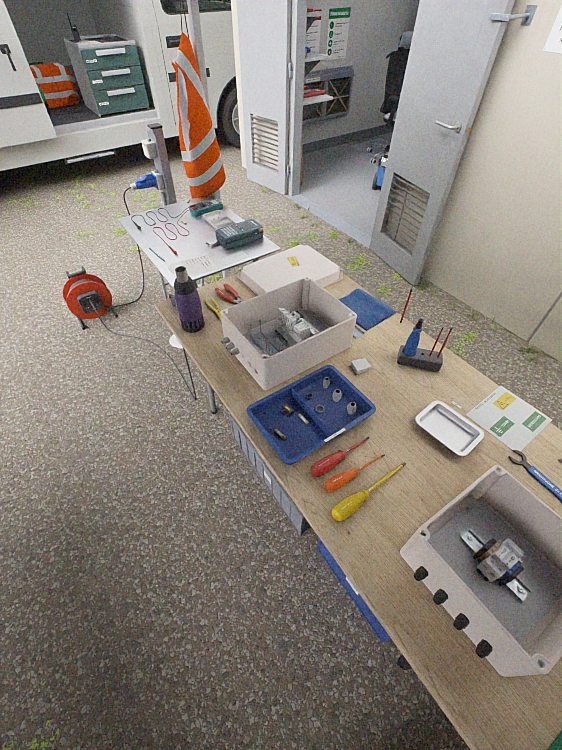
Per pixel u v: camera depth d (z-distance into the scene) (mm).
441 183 2294
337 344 1205
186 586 1491
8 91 3256
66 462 1861
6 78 3200
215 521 1663
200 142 2033
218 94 4296
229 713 1240
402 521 874
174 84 3996
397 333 1309
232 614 1427
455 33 1925
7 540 1613
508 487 824
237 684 1290
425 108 2234
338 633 1385
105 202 3839
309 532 1629
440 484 935
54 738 1203
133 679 1300
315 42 3963
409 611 754
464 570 790
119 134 4002
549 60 1752
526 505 803
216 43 3974
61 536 1623
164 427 1997
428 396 1121
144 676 1305
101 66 3678
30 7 4303
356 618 1416
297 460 938
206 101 2007
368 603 766
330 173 4311
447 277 2728
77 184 4114
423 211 2662
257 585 1492
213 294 1466
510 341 2426
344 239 3311
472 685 677
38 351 2388
